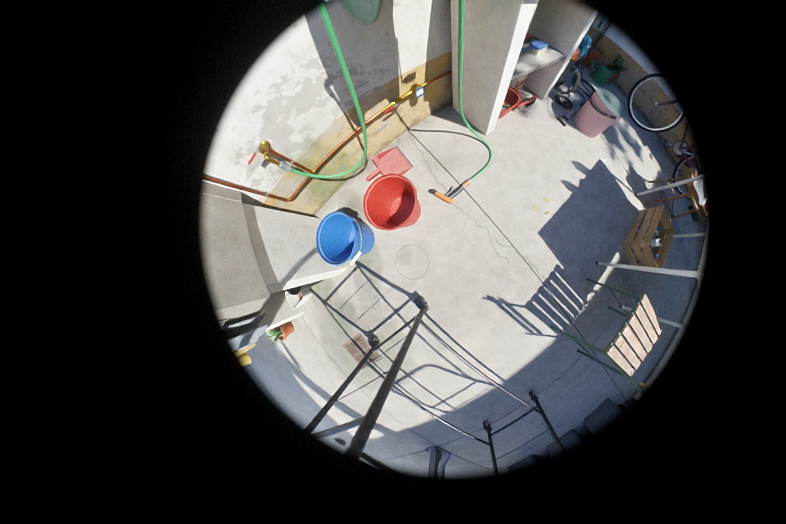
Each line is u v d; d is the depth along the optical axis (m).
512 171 0.981
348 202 0.965
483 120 0.900
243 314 0.250
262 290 0.322
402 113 0.857
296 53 0.245
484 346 0.847
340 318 0.867
